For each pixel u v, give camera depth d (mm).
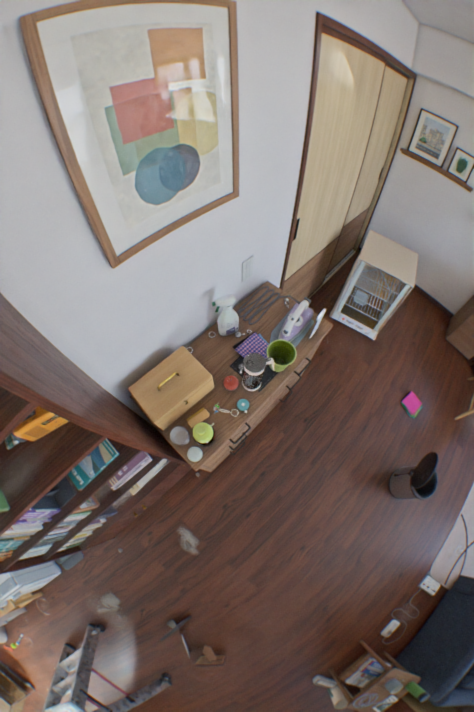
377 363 1919
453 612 678
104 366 814
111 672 767
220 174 613
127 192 468
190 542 1368
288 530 1383
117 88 277
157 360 1047
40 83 180
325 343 2028
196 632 1031
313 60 450
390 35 421
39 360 381
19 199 319
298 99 571
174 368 943
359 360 1940
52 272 475
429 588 974
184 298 917
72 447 480
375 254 1544
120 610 1093
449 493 1343
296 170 856
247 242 971
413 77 801
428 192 1534
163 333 959
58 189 366
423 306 2200
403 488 1275
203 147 510
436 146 1159
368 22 334
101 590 1162
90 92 253
